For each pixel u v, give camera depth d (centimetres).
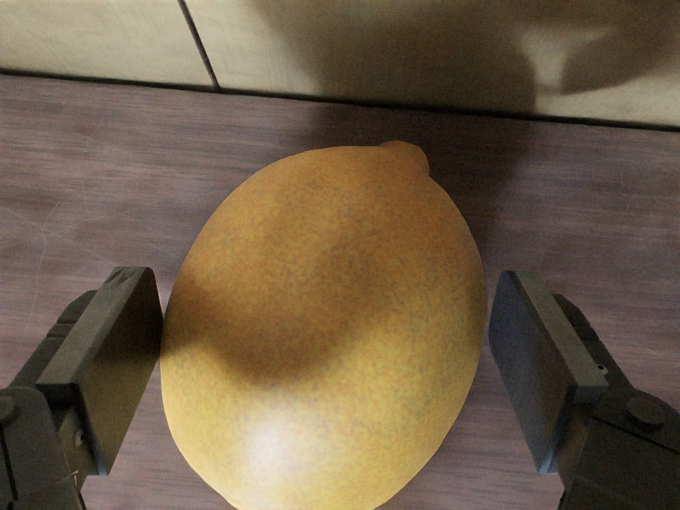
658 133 18.5
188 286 11.0
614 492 6.5
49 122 18.3
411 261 10.3
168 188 17.7
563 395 8.4
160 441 15.8
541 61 15.9
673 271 17.3
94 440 8.7
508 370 11.0
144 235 17.3
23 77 18.7
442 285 10.5
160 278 17.0
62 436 7.9
